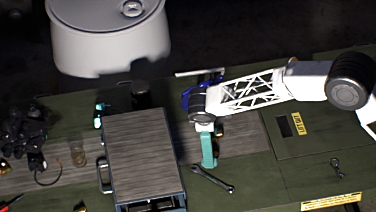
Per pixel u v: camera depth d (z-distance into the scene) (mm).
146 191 3154
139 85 3551
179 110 3592
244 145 3460
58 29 3735
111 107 3613
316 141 3464
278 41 4659
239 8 4838
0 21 4679
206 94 2936
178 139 3490
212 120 2980
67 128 3545
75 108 3615
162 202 3245
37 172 3401
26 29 4777
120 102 3630
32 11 4677
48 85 4496
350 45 4623
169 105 3611
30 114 3504
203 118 2961
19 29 4762
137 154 3265
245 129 3514
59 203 3302
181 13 4825
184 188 3331
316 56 3773
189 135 3502
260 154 3428
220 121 3545
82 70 3776
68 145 3486
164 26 3831
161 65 3886
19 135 3425
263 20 4769
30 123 3471
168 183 3173
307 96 2720
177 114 3578
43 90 4474
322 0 4862
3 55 4649
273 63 3753
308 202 3286
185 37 4699
